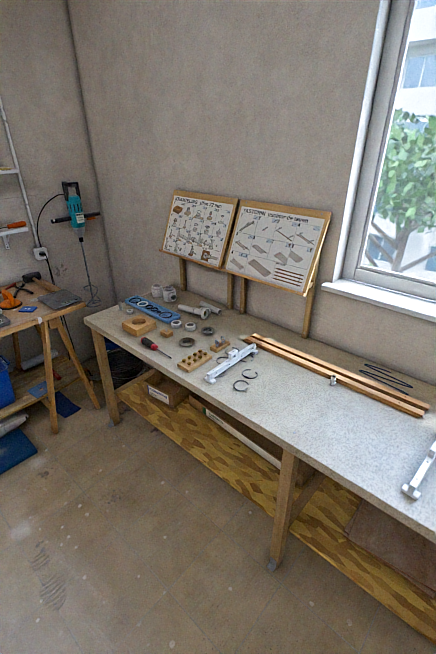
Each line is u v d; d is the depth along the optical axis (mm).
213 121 1587
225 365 1403
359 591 1416
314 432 1136
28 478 1881
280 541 1394
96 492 1807
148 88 1776
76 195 2232
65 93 2088
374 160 1281
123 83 1883
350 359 1498
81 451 2039
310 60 1225
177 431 1868
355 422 1175
